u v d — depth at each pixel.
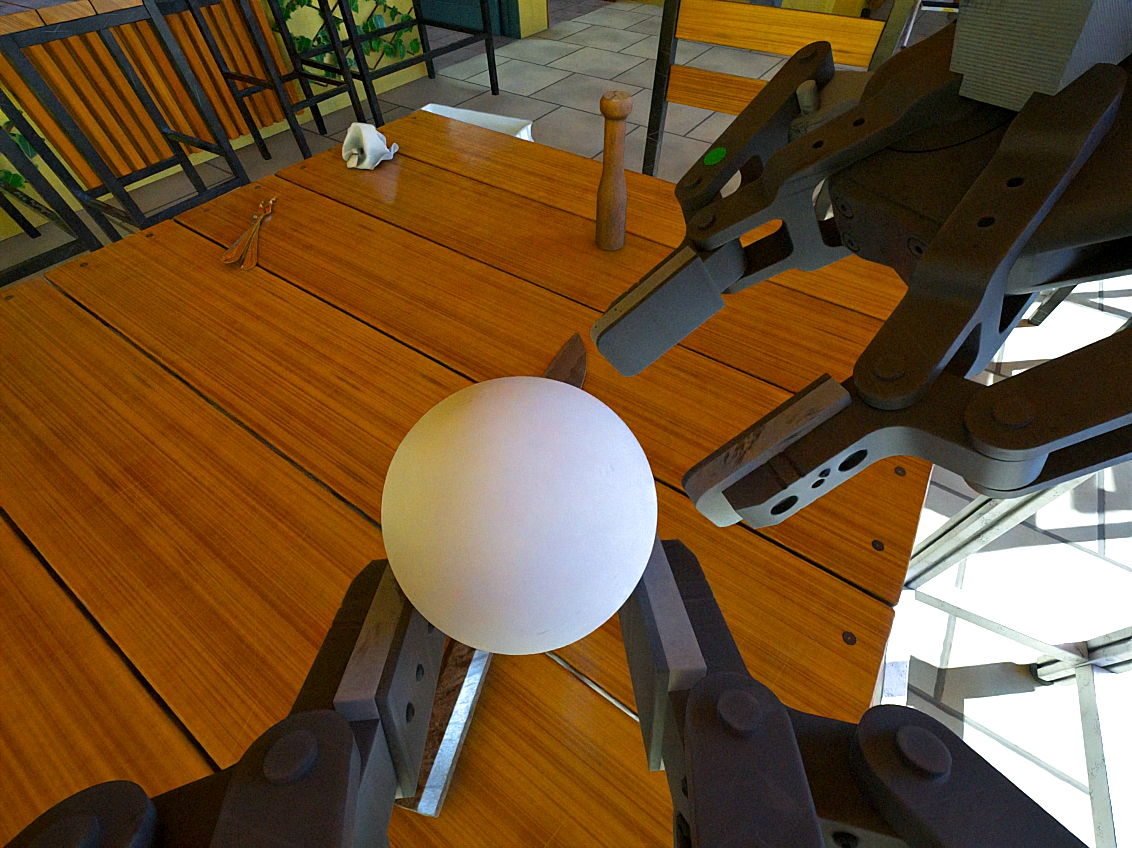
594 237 0.531
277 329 0.437
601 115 2.604
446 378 0.399
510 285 0.477
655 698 0.066
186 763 0.237
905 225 0.102
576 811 0.225
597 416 0.068
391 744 0.065
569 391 0.071
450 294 0.468
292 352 0.418
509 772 0.234
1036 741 0.843
